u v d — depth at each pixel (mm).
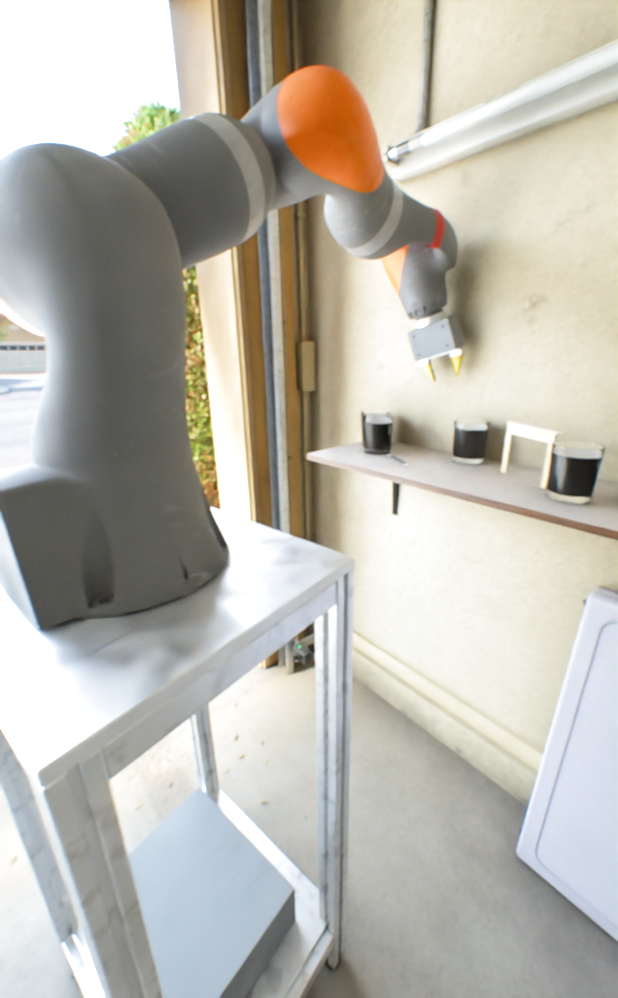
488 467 940
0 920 929
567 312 820
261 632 422
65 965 858
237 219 504
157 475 443
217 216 489
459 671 1241
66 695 332
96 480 415
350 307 1227
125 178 360
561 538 930
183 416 470
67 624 420
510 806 1130
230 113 1053
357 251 790
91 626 416
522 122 771
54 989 826
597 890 879
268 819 1113
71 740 293
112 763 317
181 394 454
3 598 468
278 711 1446
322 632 568
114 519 425
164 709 346
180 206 474
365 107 573
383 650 1472
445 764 1248
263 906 745
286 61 1118
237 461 1420
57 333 361
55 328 360
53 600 413
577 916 910
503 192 855
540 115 748
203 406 2648
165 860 816
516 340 903
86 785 302
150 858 820
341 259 1210
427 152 914
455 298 983
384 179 680
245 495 1412
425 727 1361
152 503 442
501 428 973
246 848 832
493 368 955
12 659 373
